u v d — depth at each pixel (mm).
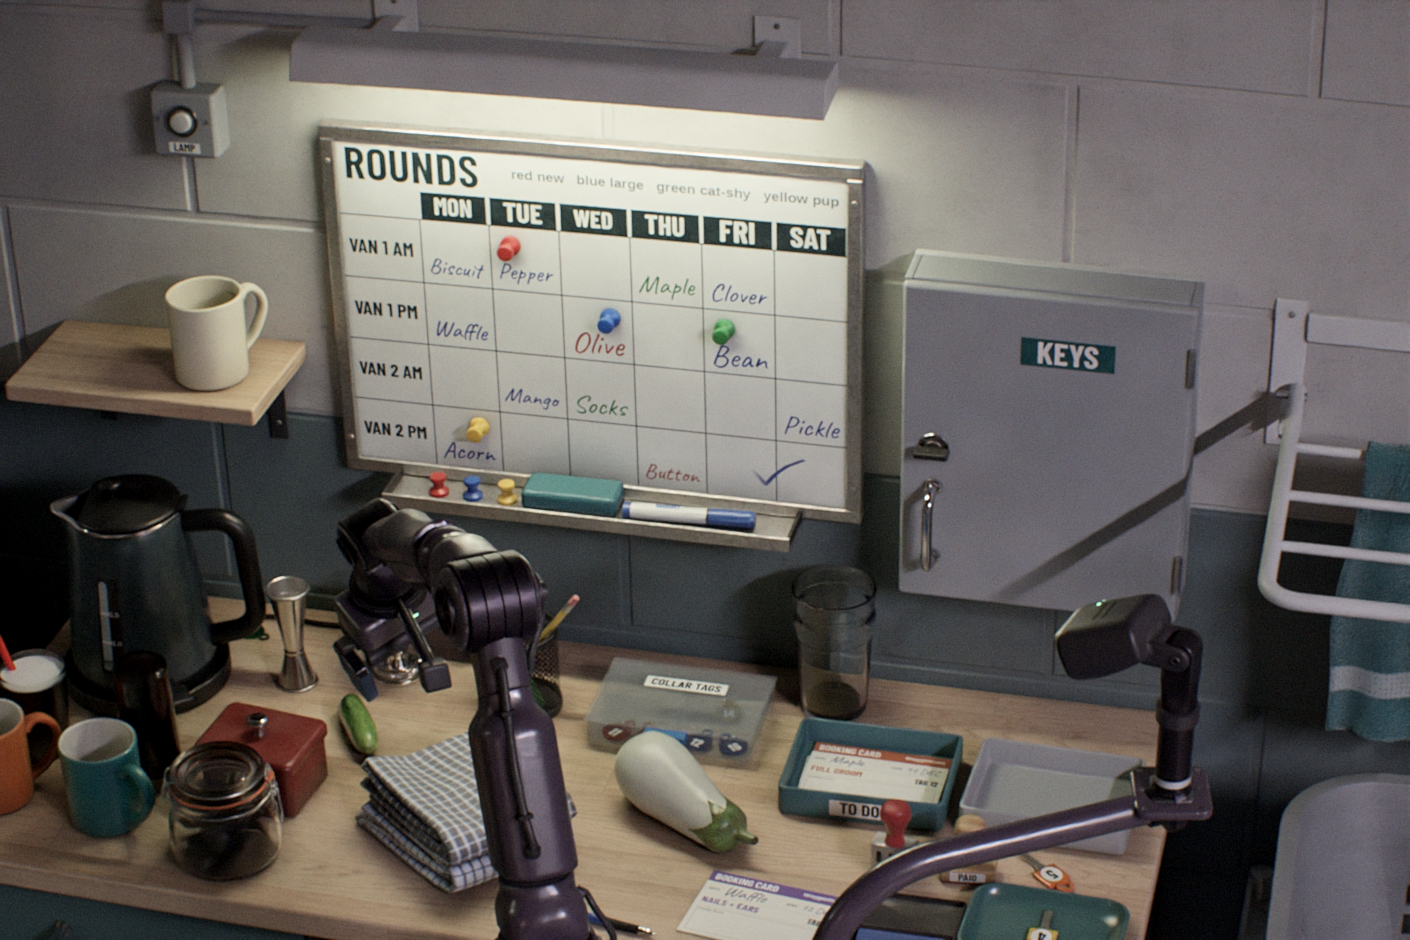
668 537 3017
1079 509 2882
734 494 3047
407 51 2781
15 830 2915
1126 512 2871
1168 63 2712
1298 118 2706
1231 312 2826
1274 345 2824
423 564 2327
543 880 2258
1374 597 2770
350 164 2963
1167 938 3216
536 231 2950
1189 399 2794
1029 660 3078
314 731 2945
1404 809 2835
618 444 3052
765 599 3121
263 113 2975
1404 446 2704
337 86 2939
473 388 3061
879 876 2217
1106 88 2741
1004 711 3070
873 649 3119
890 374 2950
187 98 2945
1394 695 2818
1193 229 2789
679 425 3022
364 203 2982
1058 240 2831
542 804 2245
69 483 3274
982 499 2904
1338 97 2686
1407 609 2474
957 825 2791
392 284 3022
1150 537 2878
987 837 2234
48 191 3086
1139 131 2753
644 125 2878
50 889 2871
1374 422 2843
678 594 3145
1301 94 2694
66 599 3359
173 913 2882
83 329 3135
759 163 2847
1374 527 2738
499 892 2290
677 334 2969
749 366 2968
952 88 2779
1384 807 2839
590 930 2292
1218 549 2957
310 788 2953
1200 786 2281
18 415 3244
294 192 3013
